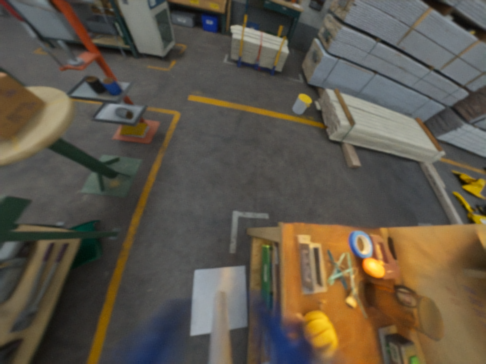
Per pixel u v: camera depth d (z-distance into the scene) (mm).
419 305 298
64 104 627
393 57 2137
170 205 1260
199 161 1521
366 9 1666
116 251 1019
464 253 360
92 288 887
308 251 424
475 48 1848
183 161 1480
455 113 2929
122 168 1295
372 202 1808
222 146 1674
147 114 1650
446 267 393
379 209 1782
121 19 1622
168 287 999
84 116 1455
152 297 951
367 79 2549
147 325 875
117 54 2063
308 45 3628
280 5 2610
